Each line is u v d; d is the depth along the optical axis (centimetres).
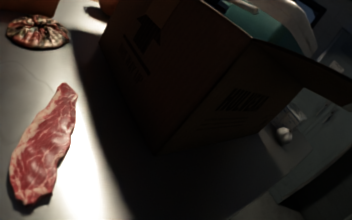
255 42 14.0
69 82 21.8
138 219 14.7
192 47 17.7
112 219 13.4
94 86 24.1
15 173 10.3
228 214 20.5
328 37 186.7
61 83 19.6
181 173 21.7
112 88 26.0
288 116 53.9
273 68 19.8
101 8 43.8
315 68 11.4
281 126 55.3
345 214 146.9
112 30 29.2
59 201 11.9
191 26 17.9
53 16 29.7
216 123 23.2
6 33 19.9
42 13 27.9
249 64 16.3
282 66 20.8
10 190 9.8
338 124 145.4
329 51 154.2
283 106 37.8
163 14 20.6
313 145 162.6
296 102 180.3
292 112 53.0
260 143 41.0
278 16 49.5
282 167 38.8
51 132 14.7
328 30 185.9
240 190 25.1
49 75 20.4
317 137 160.5
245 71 16.8
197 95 17.2
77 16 36.5
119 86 26.5
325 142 153.6
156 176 19.4
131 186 16.9
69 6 38.2
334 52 150.1
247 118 28.8
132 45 24.7
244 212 147.1
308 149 65.9
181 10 18.8
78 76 23.6
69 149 15.8
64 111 17.1
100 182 15.4
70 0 41.3
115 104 24.0
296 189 167.9
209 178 23.6
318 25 195.7
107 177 16.1
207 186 22.3
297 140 64.1
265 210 163.3
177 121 18.8
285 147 49.7
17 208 9.3
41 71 20.0
